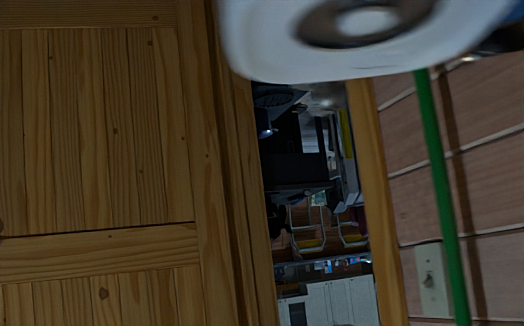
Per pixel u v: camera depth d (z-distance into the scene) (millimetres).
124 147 1824
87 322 1680
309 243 5786
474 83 735
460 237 801
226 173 1951
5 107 1728
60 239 1695
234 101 2016
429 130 754
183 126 1900
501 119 691
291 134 3051
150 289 1760
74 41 1841
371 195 979
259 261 1928
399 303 912
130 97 1864
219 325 1794
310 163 2165
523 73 650
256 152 2011
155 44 1927
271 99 2349
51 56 1806
